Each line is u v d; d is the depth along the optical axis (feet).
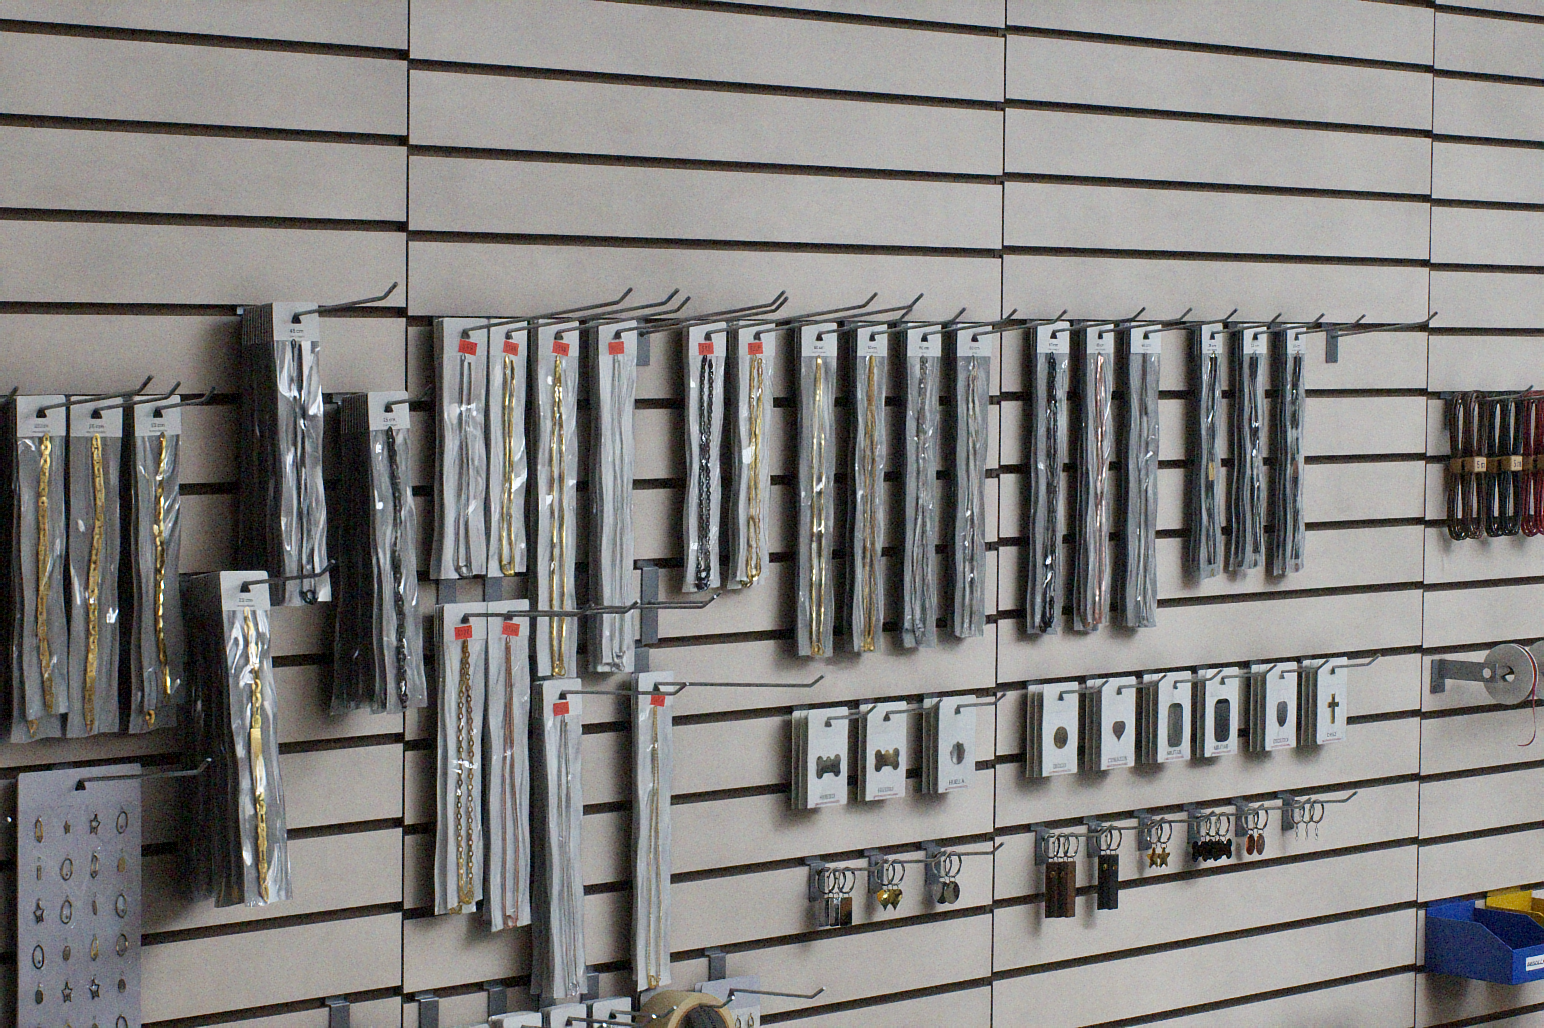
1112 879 14.213
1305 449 15.114
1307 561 15.154
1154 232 14.387
